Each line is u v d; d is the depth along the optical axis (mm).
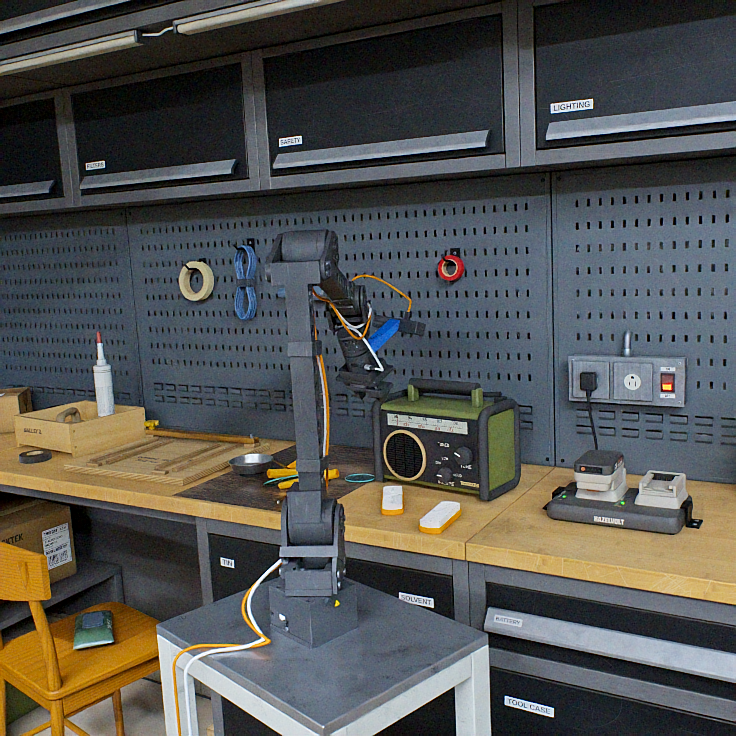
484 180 1953
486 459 1718
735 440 1761
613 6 1568
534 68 1662
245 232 2329
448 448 1775
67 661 2177
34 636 2329
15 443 2516
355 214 2142
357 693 1027
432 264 2055
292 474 1894
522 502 1737
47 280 2774
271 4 1575
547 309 1927
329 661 1108
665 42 1533
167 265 2495
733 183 1689
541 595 1481
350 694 1026
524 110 1682
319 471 1178
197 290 2451
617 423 1887
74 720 2719
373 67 1837
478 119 1736
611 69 1588
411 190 2052
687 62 1520
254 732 1897
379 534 1619
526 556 1469
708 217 1723
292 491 1186
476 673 1152
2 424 2662
